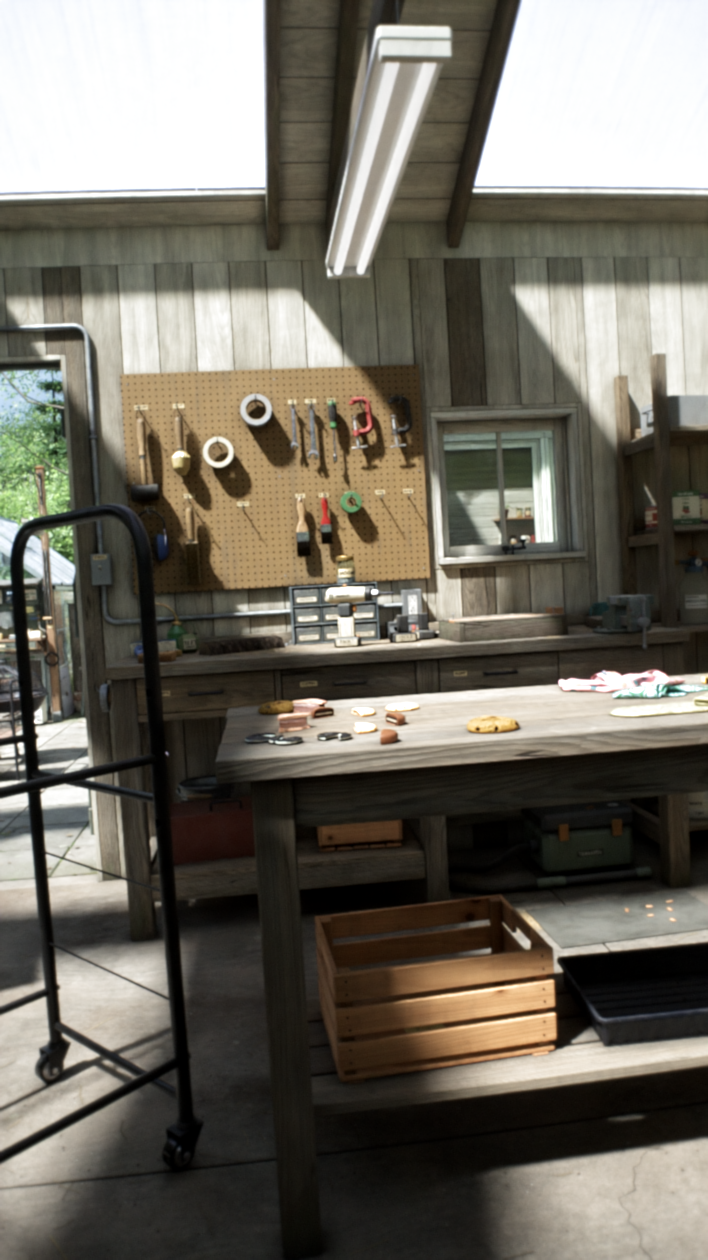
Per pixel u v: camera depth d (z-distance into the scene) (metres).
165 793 1.565
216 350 3.235
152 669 1.549
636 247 3.391
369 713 1.618
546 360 3.372
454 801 1.358
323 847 2.831
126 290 3.190
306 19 2.509
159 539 3.145
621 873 2.957
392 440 3.297
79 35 2.523
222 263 3.223
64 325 3.152
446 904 1.767
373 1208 1.459
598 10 2.595
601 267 3.379
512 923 1.707
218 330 3.233
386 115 1.898
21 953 2.631
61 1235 1.426
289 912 1.323
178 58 2.625
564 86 2.838
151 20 2.504
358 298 3.283
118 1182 1.558
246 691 2.687
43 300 3.166
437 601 3.369
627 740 1.338
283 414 3.248
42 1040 2.093
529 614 3.006
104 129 2.832
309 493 3.272
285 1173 1.341
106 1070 1.945
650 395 3.424
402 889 3.021
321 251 3.260
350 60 2.550
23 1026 2.168
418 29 1.627
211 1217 1.456
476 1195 1.476
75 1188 1.545
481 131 2.827
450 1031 1.495
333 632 3.286
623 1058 1.497
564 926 2.606
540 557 3.380
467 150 2.942
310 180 3.066
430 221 3.298
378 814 1.346
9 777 5.349
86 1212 1.480
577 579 3.426
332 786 1.336
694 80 2.851
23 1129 1.731
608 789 1.385
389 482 3.303
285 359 3.264
